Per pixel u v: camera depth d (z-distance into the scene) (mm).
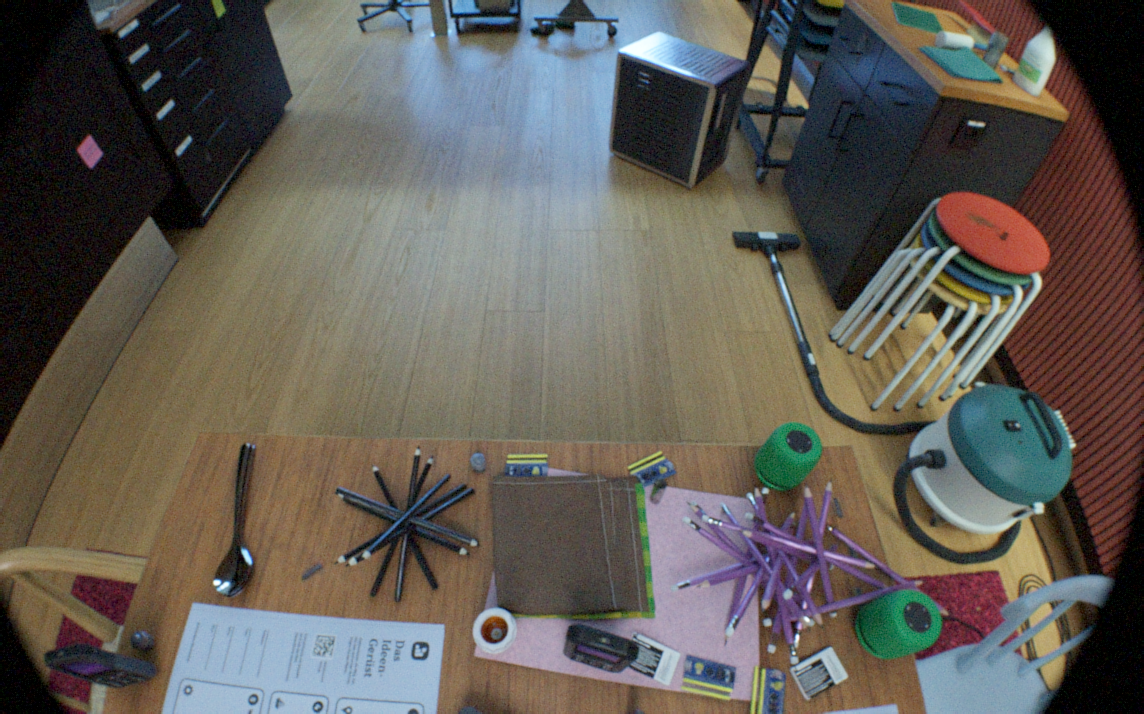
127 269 1734
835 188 1740
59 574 1241
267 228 2122
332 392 1625
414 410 1587
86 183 1415
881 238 1565
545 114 2689
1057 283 1280
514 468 650
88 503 1375
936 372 1686
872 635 500
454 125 2619
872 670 513
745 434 1543
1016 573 1267
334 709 492
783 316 1832
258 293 1890
